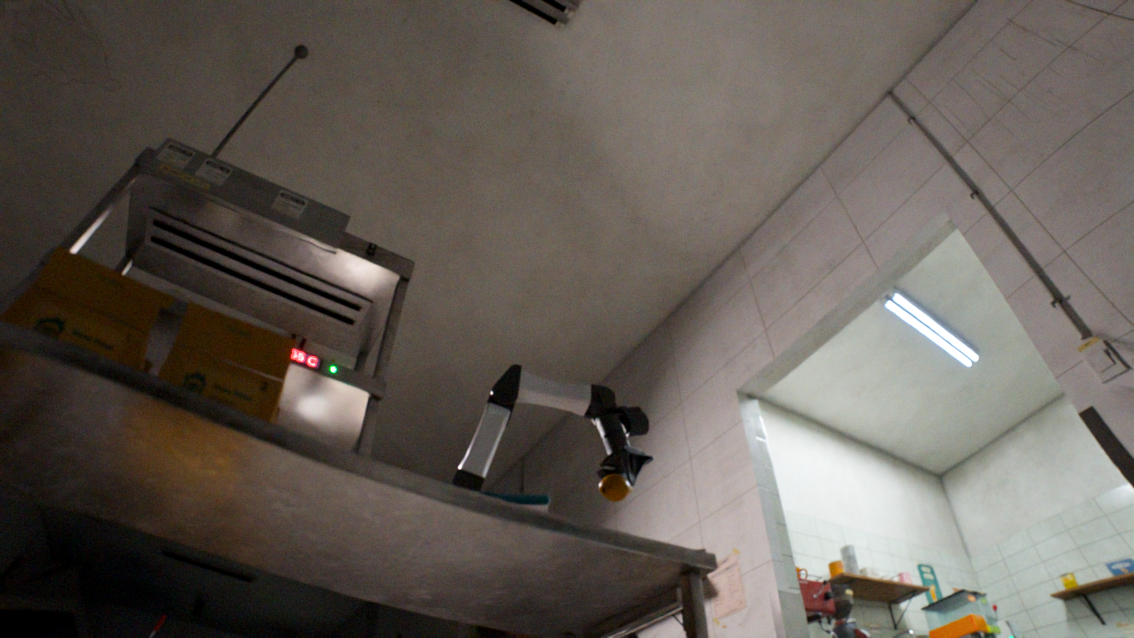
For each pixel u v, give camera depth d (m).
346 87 2.642
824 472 4.241
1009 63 2.095
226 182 1.369
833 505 4.048
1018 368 4.269
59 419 0.853
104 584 7.430
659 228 3.287
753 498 2.596
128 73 2.457
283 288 1.544
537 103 2.760
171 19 2.302
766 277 3.093
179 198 1.329
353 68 2.577
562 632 1.544
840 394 4.369
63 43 2.341
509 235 3.295
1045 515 4.338
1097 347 1.506
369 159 2.926
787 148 2.940
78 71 2.431
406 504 1.019
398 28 2.460
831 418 4.581
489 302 3.632
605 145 2.928
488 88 2.696
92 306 0.900
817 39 2.522
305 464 0.932
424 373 4.067
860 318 3.808
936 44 2.495
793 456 4.137
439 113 2.773
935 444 4.981
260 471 0.951
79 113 2.577
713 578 2.595
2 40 2.334
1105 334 1.505
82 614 6.042
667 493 3.129
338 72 2.584
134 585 7.423
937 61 2.462
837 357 4.071
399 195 3.086
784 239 3.071
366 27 2.443
